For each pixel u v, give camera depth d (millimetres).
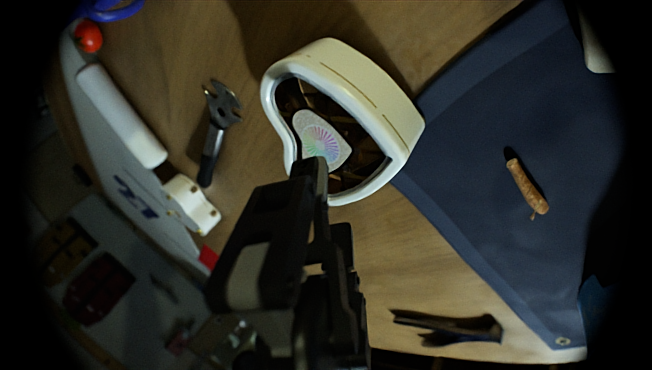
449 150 253
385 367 2369
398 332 608
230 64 320
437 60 208
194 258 1216
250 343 1081
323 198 131
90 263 2489
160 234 1285
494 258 312
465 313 422
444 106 227
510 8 160
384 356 2900
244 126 386
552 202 230
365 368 116
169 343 2433
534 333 368
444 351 560
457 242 325
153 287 2743
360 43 229
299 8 233
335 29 231
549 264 274
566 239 245
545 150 206
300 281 81
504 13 164
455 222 307
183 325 2768
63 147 2667
